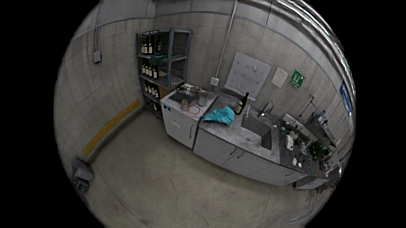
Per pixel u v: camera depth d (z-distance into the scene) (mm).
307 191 749
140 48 1164
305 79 648
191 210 842
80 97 448
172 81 1351
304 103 795
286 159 739
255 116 1183
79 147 427
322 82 473
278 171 836
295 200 723
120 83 1149
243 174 1240
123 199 602
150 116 1926
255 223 603
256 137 1228
